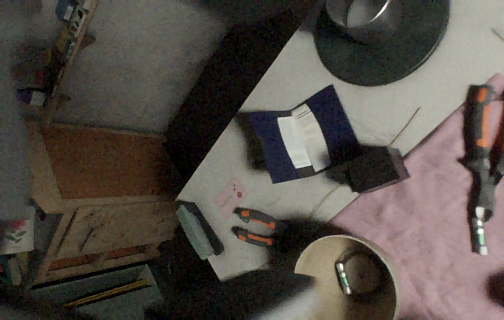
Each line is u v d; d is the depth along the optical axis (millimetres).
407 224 492
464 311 436
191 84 2107
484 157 413
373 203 528
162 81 1949
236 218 715
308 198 606
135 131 2102
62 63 1346
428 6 471
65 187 1428
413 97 494
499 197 417
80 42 1297
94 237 1615
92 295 2053
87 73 1621
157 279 2237
